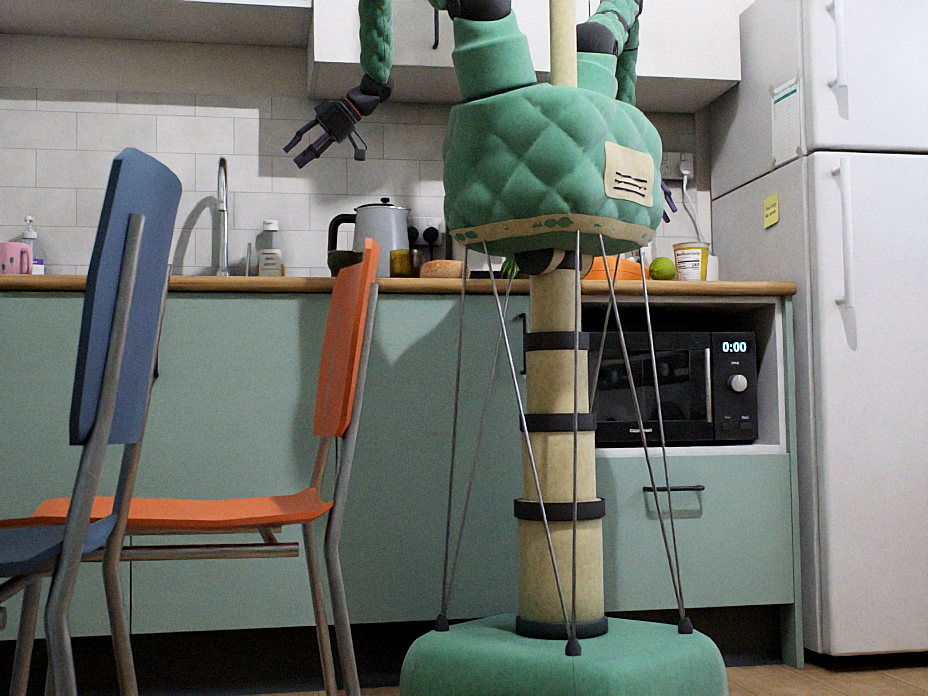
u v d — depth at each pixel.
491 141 2.095
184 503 1.760
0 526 1.348
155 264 1.104
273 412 2.482
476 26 2.087
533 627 2.116
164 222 1.113
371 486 2.511
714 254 3.252
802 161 2.734
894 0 2.732
